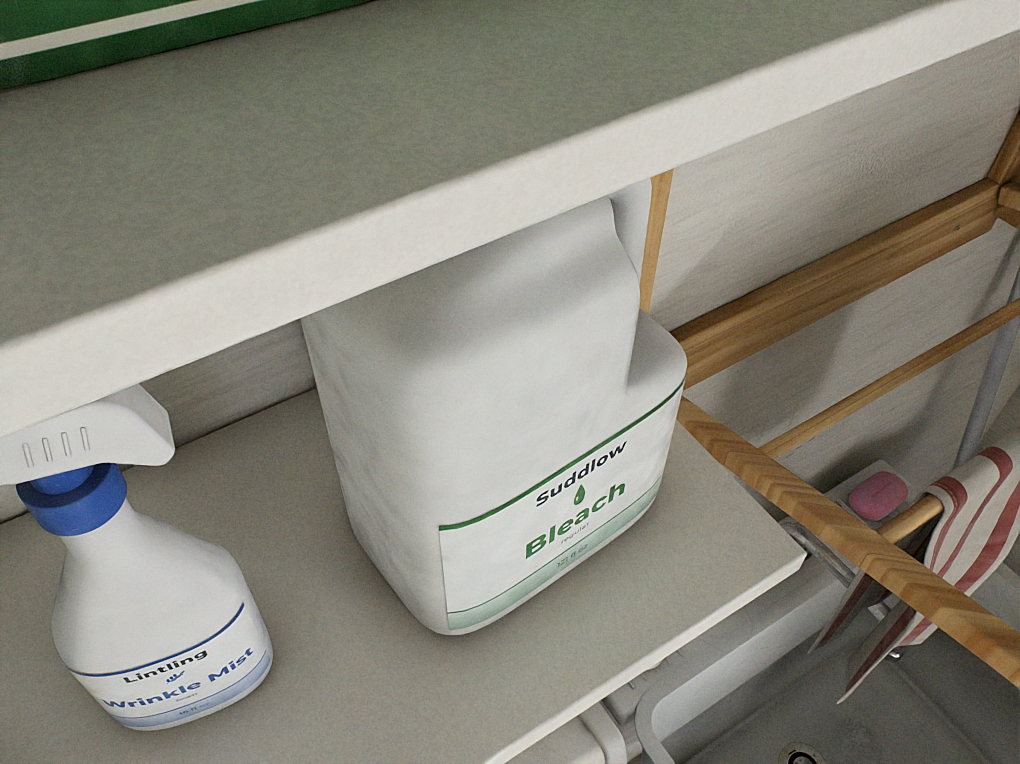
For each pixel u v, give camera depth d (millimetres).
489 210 178
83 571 343
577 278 332
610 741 821
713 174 678
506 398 333
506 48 203
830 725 1384
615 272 339
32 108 185
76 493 310
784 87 205
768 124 211
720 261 768
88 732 433
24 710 440
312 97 188
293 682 450
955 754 1355
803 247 834
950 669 1346
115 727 434
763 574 492
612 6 217
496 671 454
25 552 499
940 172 890
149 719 417
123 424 296
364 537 474
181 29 198
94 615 356
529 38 206
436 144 177
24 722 436
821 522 603
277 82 193
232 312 159
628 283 342
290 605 478
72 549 334
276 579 489
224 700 430
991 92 839
